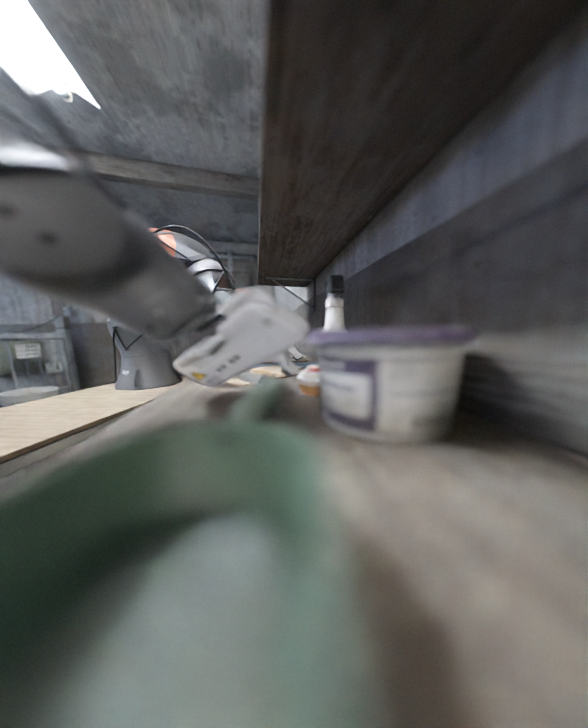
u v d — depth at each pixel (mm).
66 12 748
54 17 759
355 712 51
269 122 242
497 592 75
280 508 98
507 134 213
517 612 69
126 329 826
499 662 59
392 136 260
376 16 162
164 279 204
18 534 63
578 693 53
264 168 308
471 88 211
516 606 71
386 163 301
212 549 89
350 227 477
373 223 453
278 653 58
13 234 135
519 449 167
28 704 52
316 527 58
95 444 182
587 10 160
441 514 107
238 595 73
